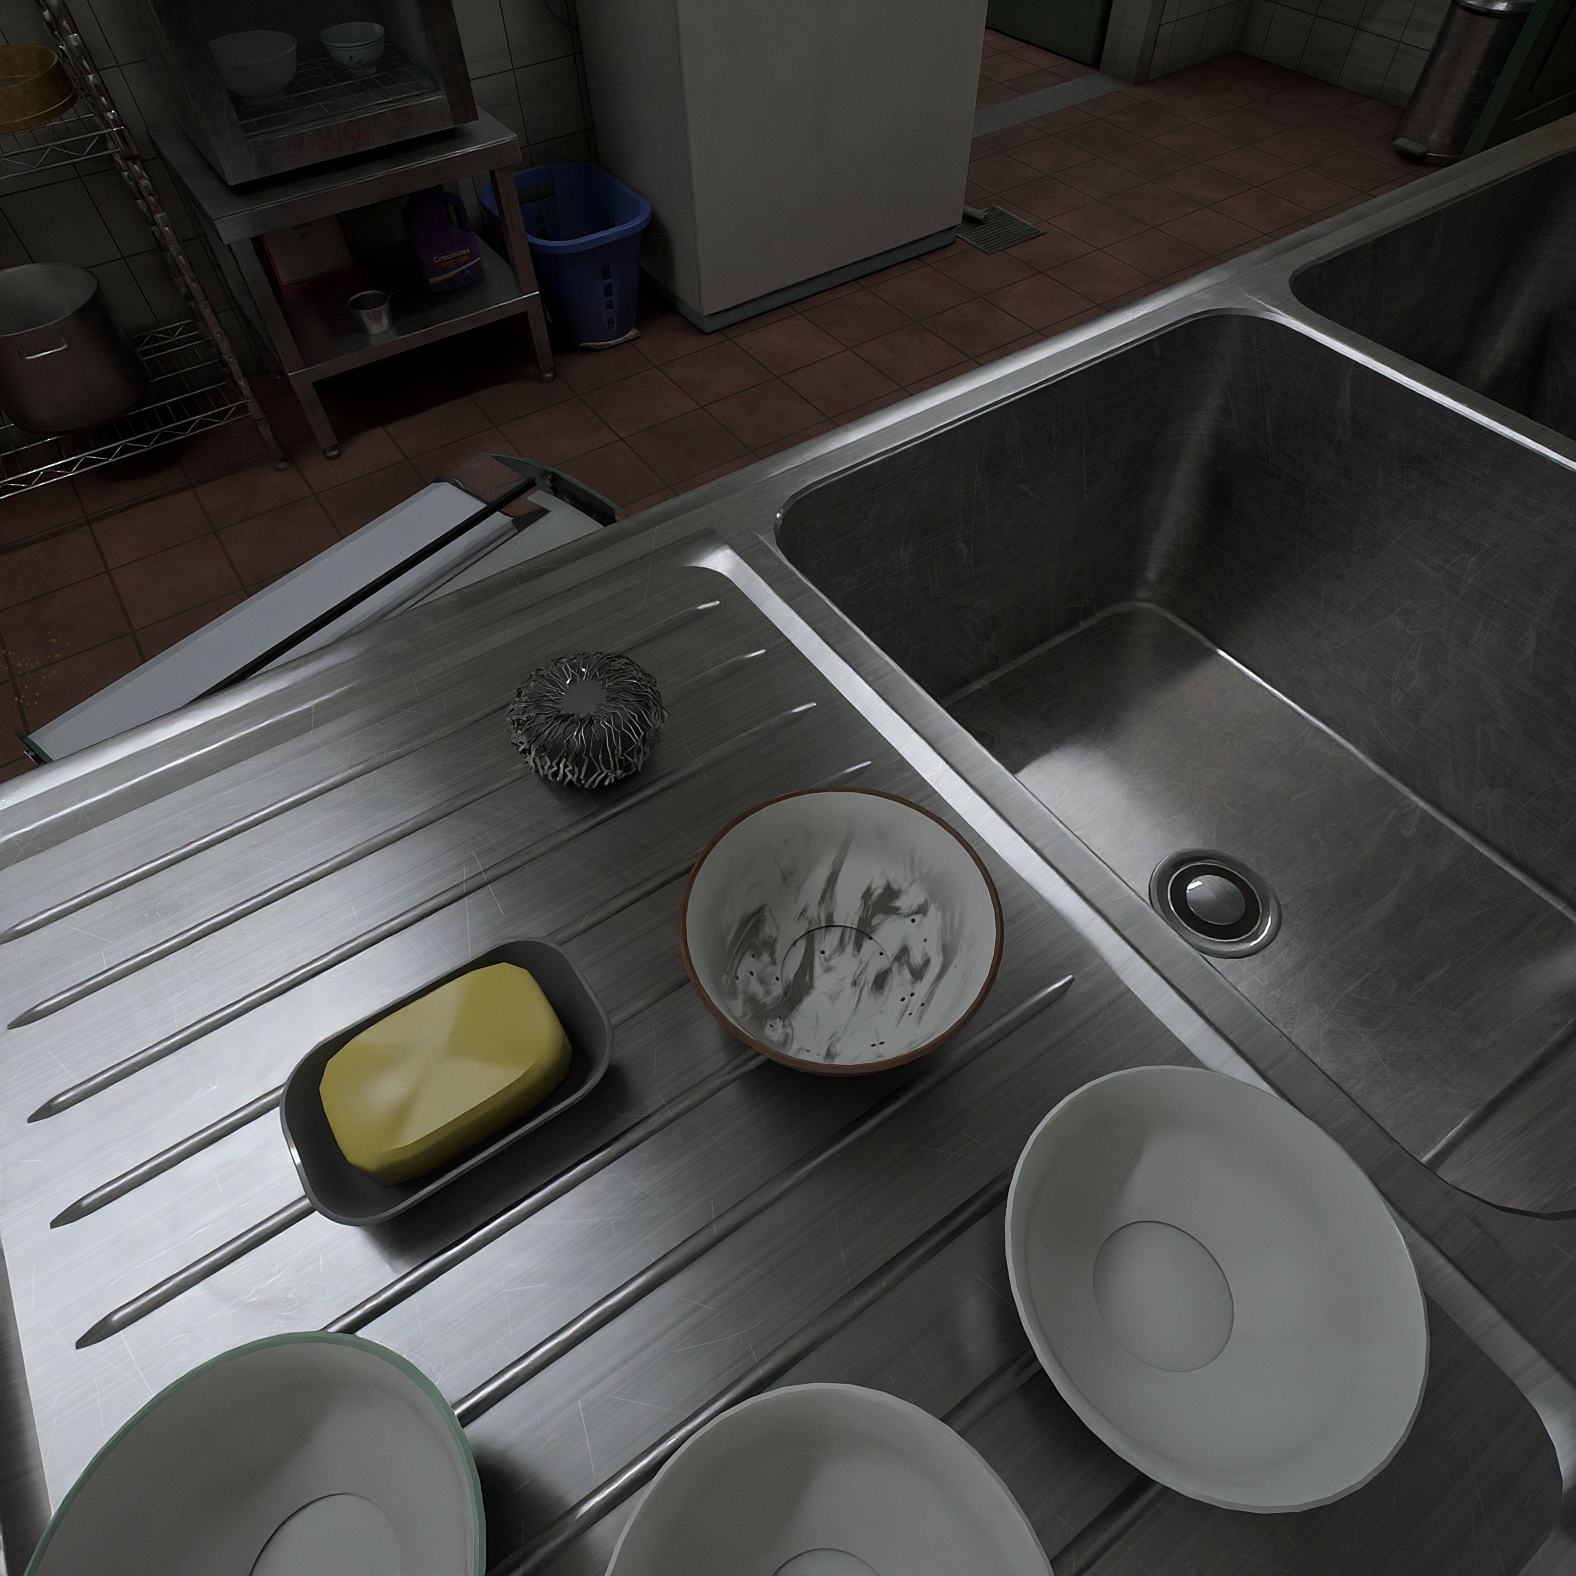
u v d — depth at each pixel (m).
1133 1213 0.334
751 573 0.543
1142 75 3.215
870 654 0.504
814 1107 0.372
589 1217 0.351
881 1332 0.327
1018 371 0.656
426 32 1.704
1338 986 0.671
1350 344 0.666
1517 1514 0.295
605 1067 0.357
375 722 0.492
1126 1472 0.303
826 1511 0.283
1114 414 0.713
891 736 0.478
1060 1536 0.294
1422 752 0.743
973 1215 0.346
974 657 0.816
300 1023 0.397
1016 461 0.683
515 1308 0.334
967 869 0.369
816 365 2.270
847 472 0.598
